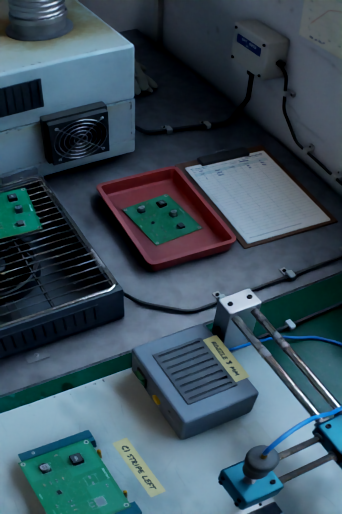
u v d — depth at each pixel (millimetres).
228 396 679
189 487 664
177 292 916
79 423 714
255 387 754
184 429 672
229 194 1053
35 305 875
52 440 698
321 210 1035
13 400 746
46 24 899
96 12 1673
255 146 1146
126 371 765
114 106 993
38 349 839
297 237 997
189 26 1276
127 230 956
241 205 1036
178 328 873
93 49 895
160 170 1051
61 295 803
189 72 1323
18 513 633
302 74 1028
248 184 1072
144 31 1470
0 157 972
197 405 670
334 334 826
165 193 1052
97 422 716
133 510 618
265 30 1027
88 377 772
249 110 1230
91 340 855
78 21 961
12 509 636
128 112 1017
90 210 1024
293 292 873
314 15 921
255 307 709
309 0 912
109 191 1041
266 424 720
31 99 906
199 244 976
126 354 797
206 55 1273
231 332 735
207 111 1222
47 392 755
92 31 936
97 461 655
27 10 874
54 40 914
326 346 813
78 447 666
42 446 665
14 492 650
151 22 1417
